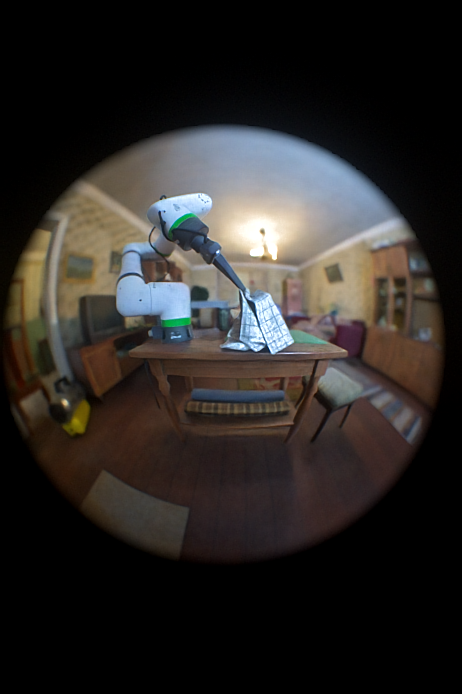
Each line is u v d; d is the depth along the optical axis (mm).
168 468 449
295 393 1075
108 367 939
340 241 1479
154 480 355
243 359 357
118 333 1075
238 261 4130
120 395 1017
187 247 278
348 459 313
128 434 611
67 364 645
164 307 425
